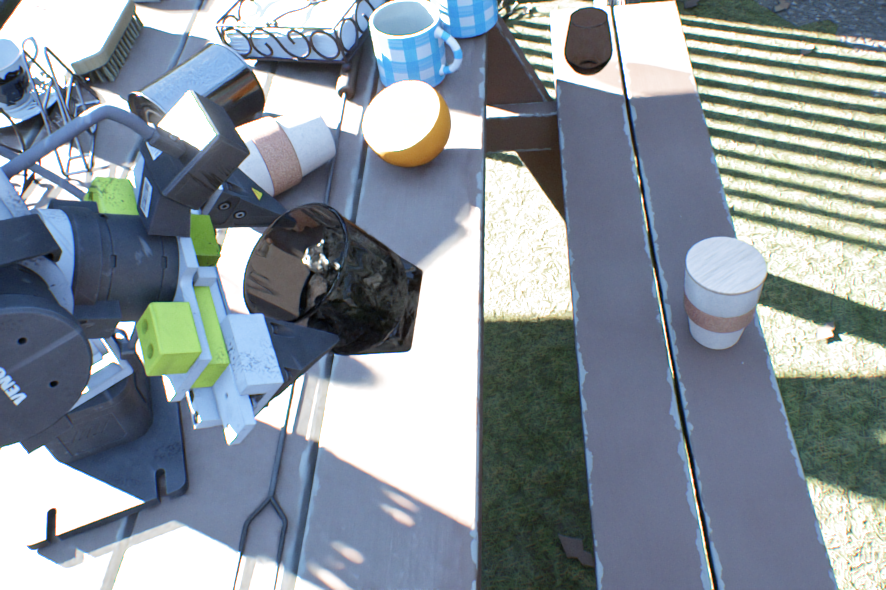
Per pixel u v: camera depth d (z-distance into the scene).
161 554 0.721
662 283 1.233
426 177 1.001
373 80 1.151
